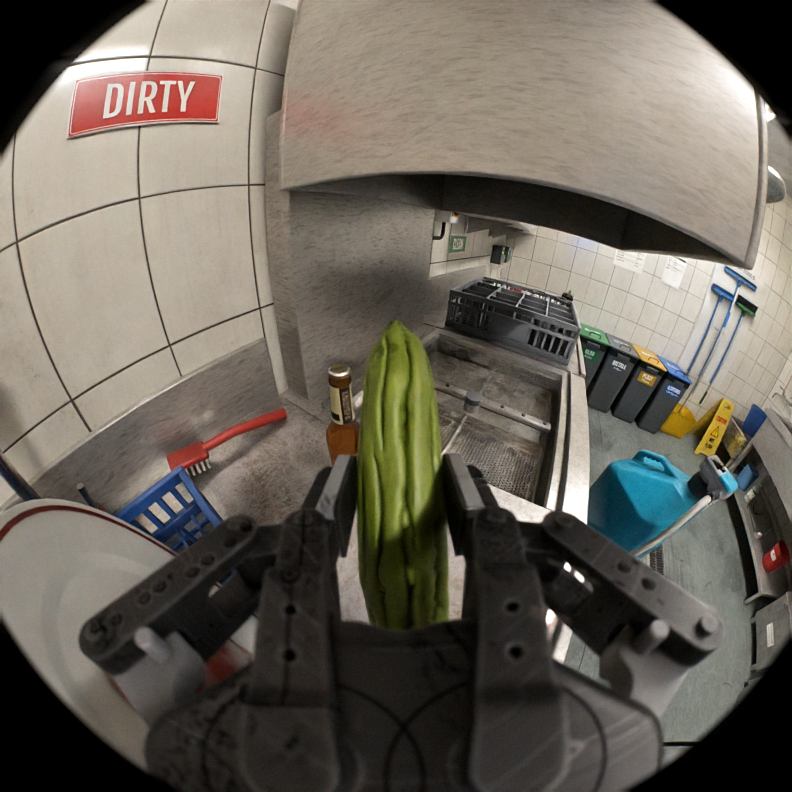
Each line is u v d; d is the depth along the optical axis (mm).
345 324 608
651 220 308
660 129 79
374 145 221
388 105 185
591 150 129
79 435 215
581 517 366
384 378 105
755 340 1030
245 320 464
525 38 83
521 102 132
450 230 1105
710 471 478
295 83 201
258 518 338
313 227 416
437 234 1014
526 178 174
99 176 125
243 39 134
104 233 175
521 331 871
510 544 54
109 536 118
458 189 689
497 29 86
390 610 74
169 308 319
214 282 375
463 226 1217
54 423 171
